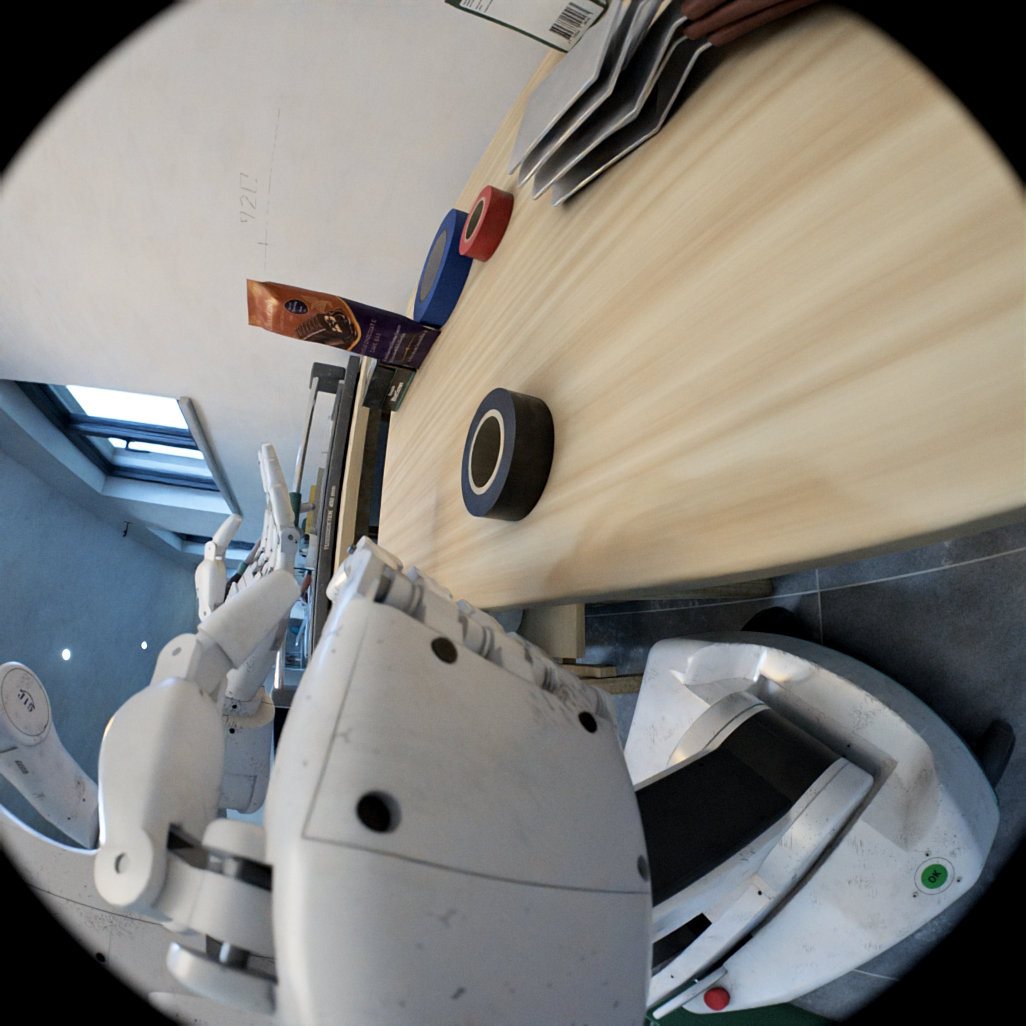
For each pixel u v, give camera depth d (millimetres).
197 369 871
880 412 69
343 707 57
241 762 254
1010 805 262
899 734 307
